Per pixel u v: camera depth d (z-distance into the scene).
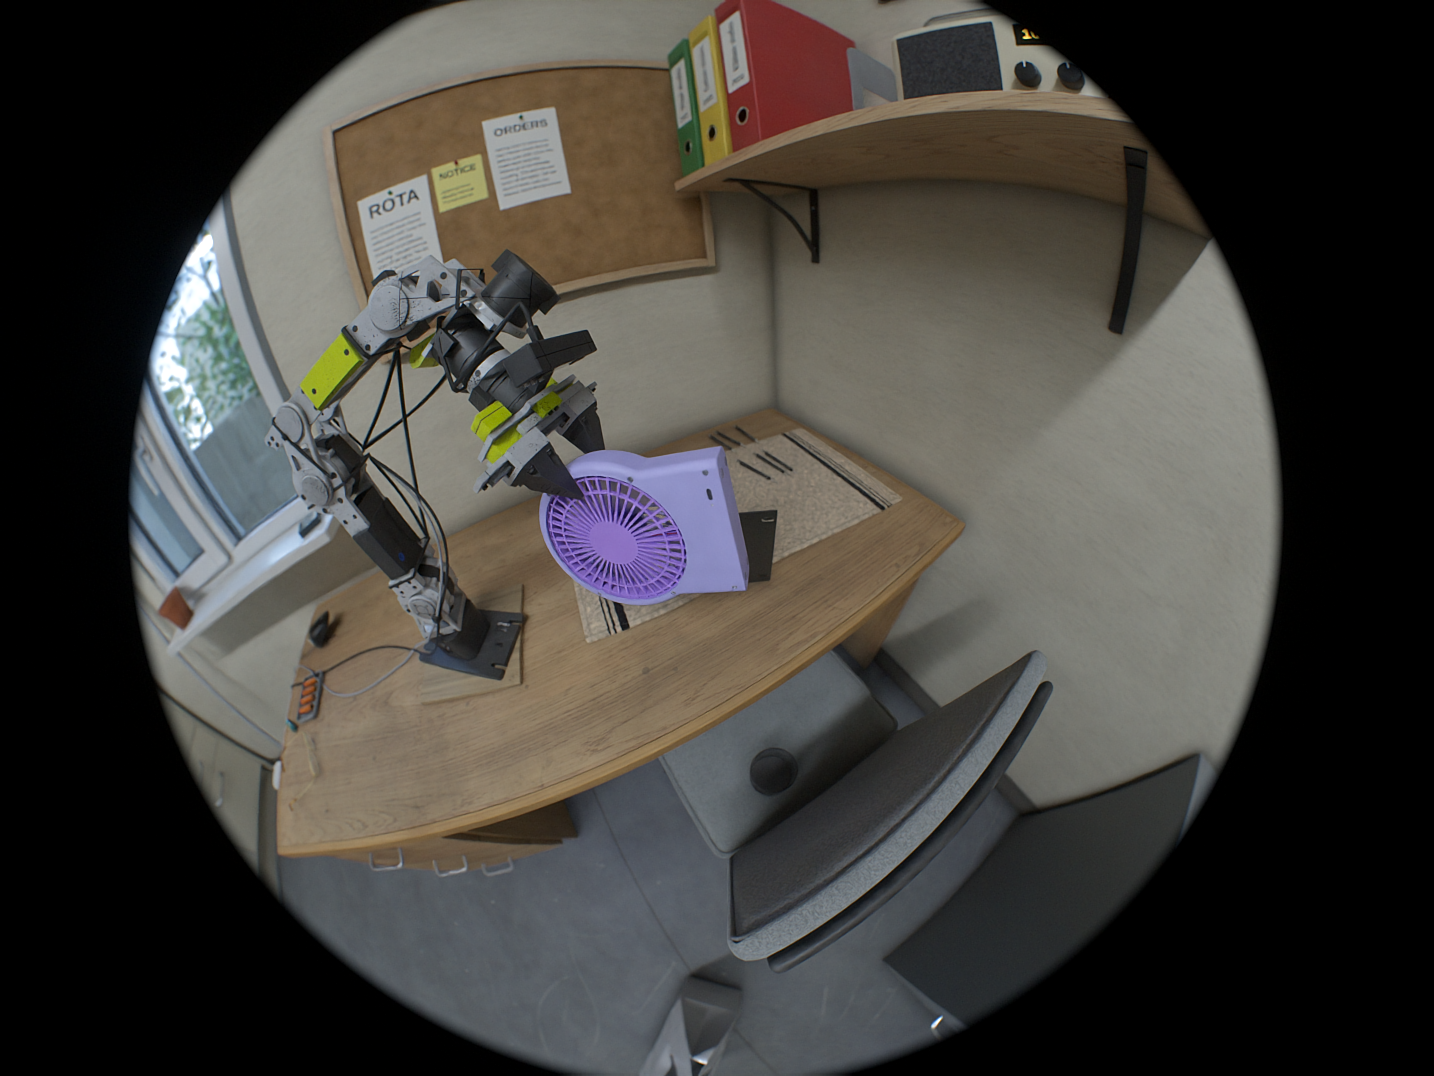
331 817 0.213
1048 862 0.277
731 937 0.135
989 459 0.529
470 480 0.726
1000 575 0.577
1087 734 0.379
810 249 0.660
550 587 0.606
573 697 0.439
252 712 0.468
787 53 0.231
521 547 0.698
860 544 0.610
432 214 0.371
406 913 0.376
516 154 0.380
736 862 0.335
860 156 0.312
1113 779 0.285
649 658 0.484
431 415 0.599
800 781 0.520
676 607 0.550
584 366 0.736
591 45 0.272
